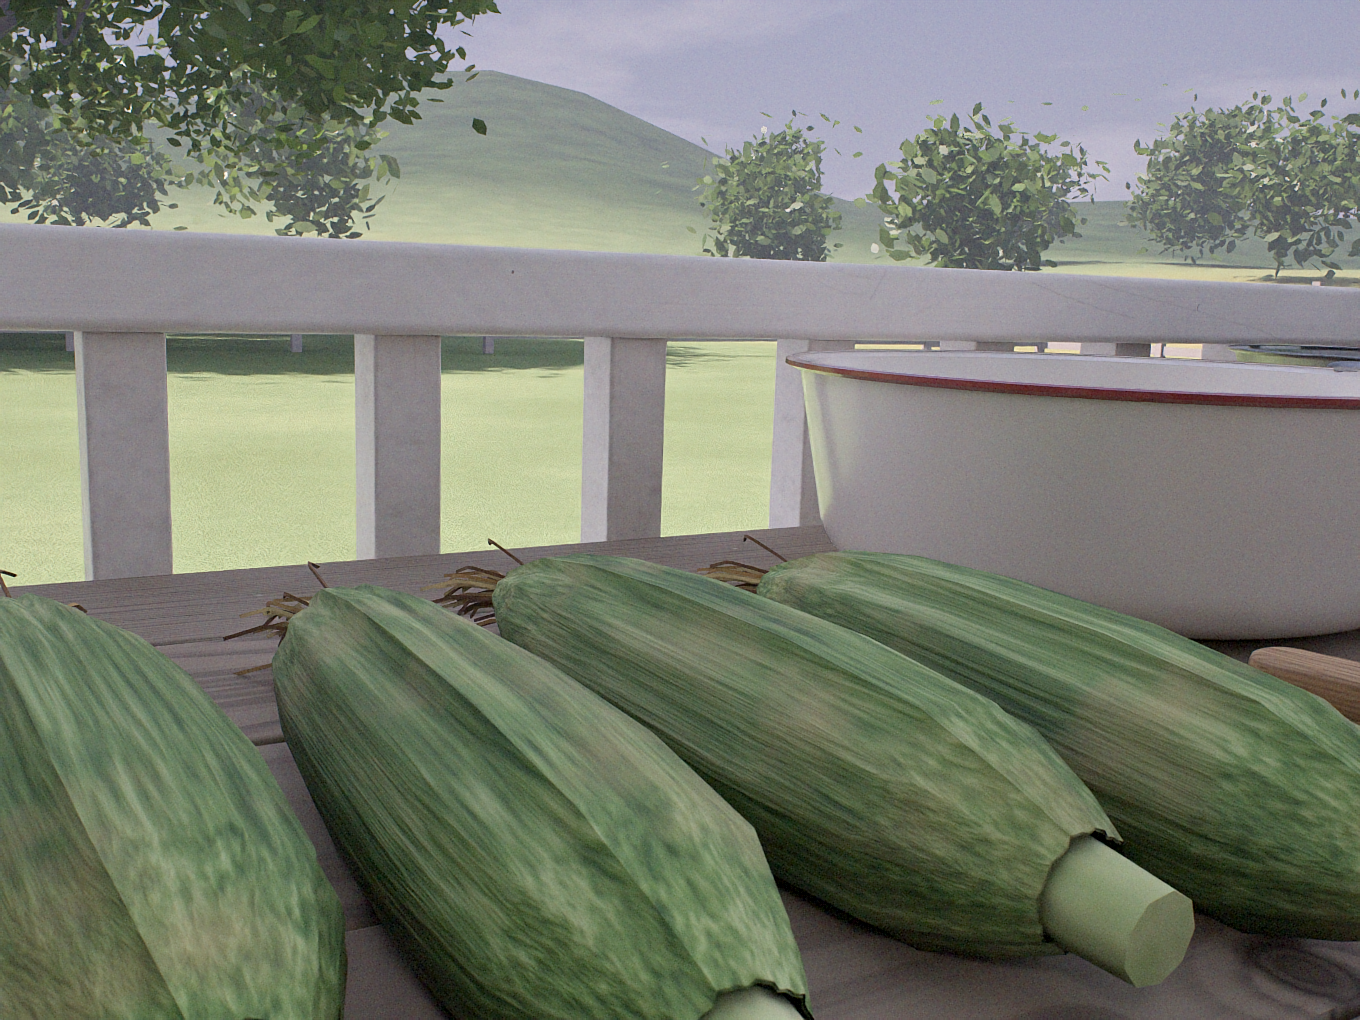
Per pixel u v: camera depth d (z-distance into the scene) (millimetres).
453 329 575
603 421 654
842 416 516
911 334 705
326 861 280
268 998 161
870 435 500
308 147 22963
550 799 196
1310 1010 234
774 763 256
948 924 228
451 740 224
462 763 216
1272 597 449
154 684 246
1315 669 353
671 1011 166
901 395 480
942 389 465
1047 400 442
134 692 223
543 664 278
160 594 506
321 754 258
